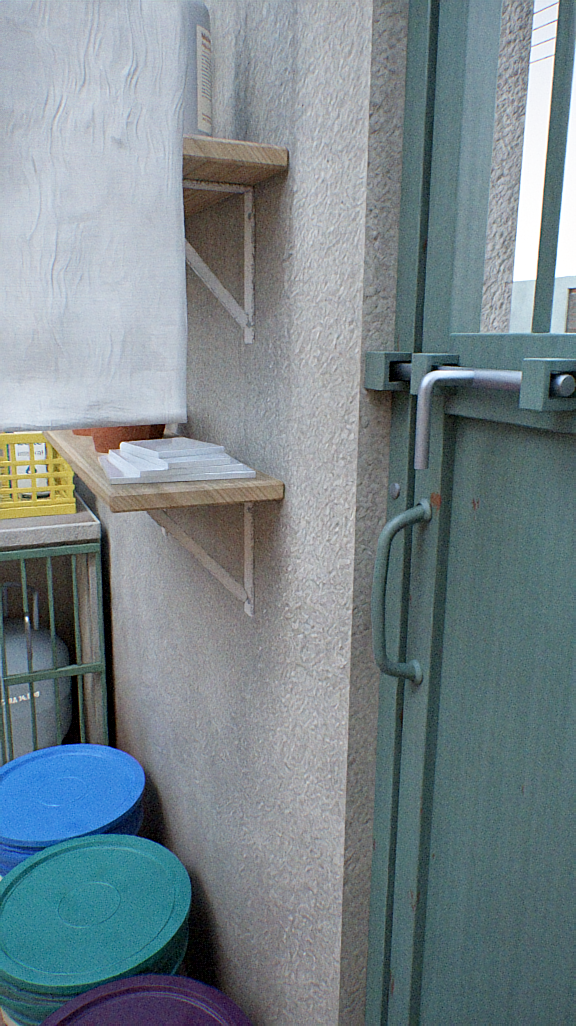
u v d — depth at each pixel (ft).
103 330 2.032
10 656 5.995
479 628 1.866
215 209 2.965
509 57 1.992
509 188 2.077
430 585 1.975
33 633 6.285
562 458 1.564
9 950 3.412
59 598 7.268
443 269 1.818
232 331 2.894
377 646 1.985
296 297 2.337
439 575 1.964
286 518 2.547
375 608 1.957
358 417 2.034
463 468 1.876
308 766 2.538
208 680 3.573
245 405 2.826
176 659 4.120
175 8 1.940
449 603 1.976
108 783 4.691
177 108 1.994
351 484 2.100
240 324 2.686
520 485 1.688
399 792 2.210
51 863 3.976
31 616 7.193
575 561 1.553
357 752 2.272
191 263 2.569
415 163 1.869
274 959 3.009
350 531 2.127
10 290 1.926
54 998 3.241
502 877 1.859
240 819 3.280
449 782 2.041
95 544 5.698
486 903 1.928
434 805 2.119
